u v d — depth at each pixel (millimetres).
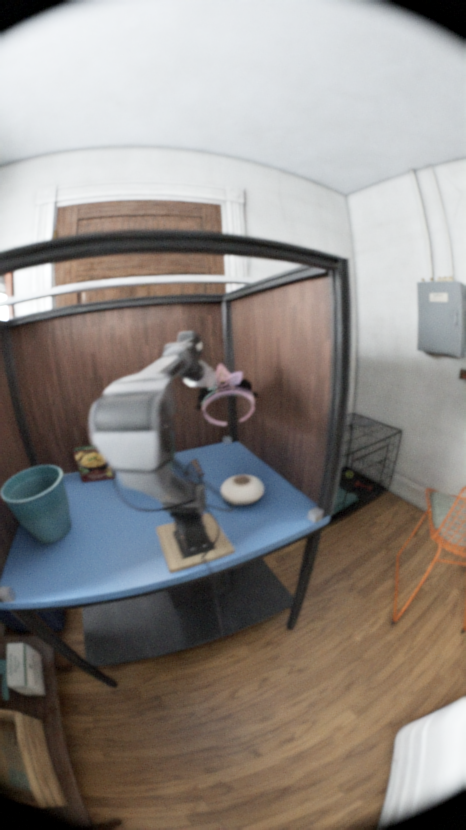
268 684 595
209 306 925
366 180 1139
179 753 291
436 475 1344
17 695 271
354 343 1833
